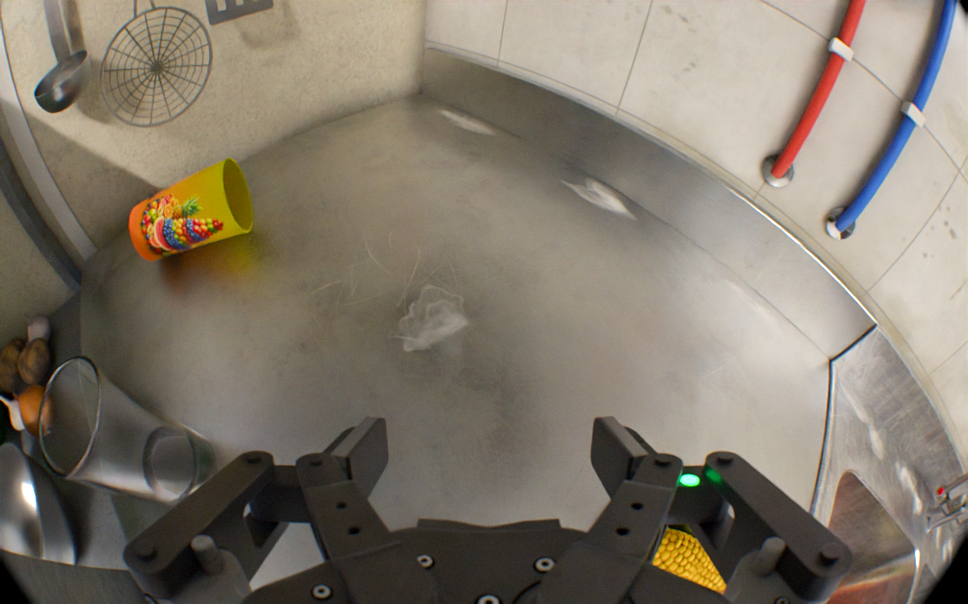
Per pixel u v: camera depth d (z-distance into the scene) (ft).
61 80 0.376
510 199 1.224
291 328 0.789
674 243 1.190
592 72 1.180
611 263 1.070
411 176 1.256
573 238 1.125
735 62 0.764
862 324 0.717
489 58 1.473
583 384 0.785
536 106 1.409
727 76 0.815
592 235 1.149
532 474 0.635
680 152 1.095
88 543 0.279
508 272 0.993
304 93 1.375
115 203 0.874
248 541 0.172
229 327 0.758
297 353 0.749
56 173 0.550
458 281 0.952
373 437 0.353
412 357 0.787
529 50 1.307
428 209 1.138
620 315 0.934
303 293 0.863
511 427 0.702
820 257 0.838
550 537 0.174
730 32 0.711
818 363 0.869
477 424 0.699
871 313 0.682
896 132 0.389
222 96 1.059
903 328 0.570
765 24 0.602
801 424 0.706
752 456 0.652
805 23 0.490
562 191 1.302
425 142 1.441
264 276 0.881
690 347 0.882
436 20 1.523
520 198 1.235
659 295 1.003
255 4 0.786
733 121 0.890
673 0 0.777
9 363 0.372
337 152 1.336
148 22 0.582
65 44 0.307
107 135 0.701
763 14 0.585
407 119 1.589
